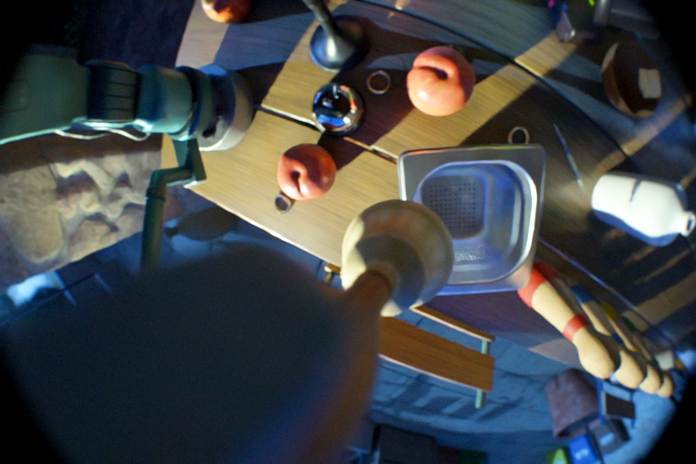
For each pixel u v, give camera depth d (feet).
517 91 0.729
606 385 2.496
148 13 2.991
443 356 1.164
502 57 0.711
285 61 0.911
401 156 0.666
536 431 5.101
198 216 3.543
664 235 0.392
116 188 1.599
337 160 1.043
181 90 0.665
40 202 0.854
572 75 0.613
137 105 0.556
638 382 0.315
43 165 0.804
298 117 1.008
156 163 1.984
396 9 0.728
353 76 0.881
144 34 3.233
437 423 5.670
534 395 4.395
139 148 1.707
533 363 4.008
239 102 0.913
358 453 5.429
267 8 0.812
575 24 0.433
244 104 0.951
